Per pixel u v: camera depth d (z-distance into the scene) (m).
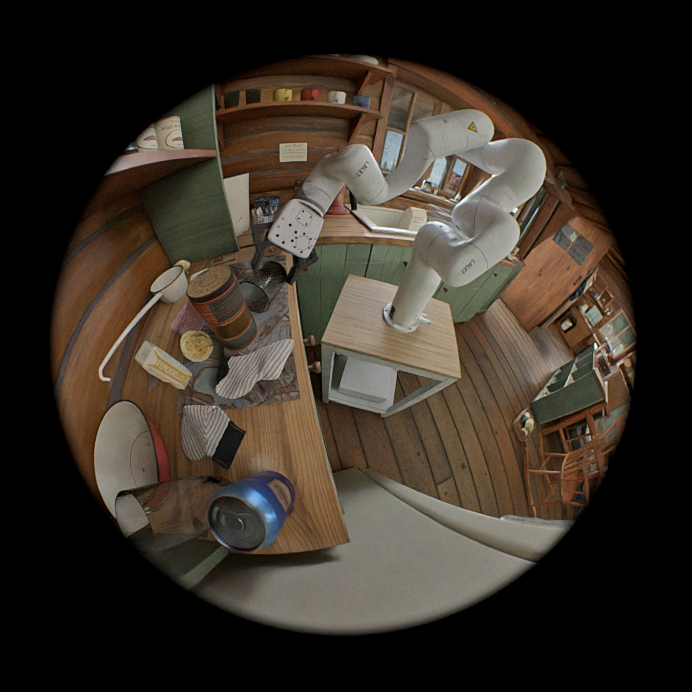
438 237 0.267
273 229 0.257
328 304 0.902
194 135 0.123
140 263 0.251
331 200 0.277
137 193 0.150
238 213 0.470
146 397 0.199
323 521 0.158
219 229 0.384
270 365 0.257
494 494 0.737
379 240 0.626
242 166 0.534
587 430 0.511
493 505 0.681
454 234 0.252
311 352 1.292
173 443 0.174
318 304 0.882
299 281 0.725
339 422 1.039
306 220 0.279
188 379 0.232
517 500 0.654
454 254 0.238
